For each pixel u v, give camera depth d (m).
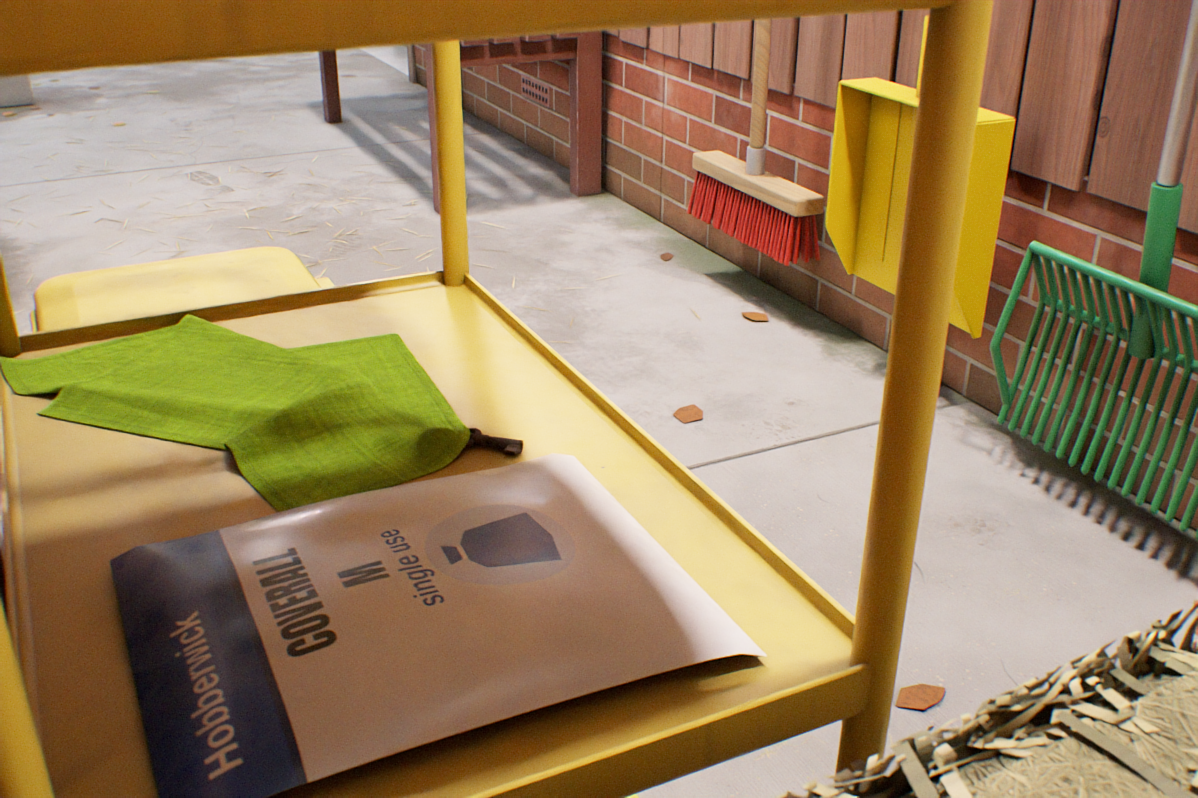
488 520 0.681
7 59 0.324
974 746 0.396
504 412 0.880
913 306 0.515
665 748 0.555
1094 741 0.384
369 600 0.608
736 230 2.475
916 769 0.373
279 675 0.564
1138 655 0.427
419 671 0.566
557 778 0.532
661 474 0.797
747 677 0.608
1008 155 1.819
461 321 1.040
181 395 0.884
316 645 0.581
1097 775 0.373
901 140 2.033
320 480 0.785
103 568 0.693
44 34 0.326
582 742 0.564
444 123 1.049
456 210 1.085
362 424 0.851
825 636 0.639
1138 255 1.717
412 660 0.571
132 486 0.779
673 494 0.774
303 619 0.596
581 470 0.782
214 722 0.543
